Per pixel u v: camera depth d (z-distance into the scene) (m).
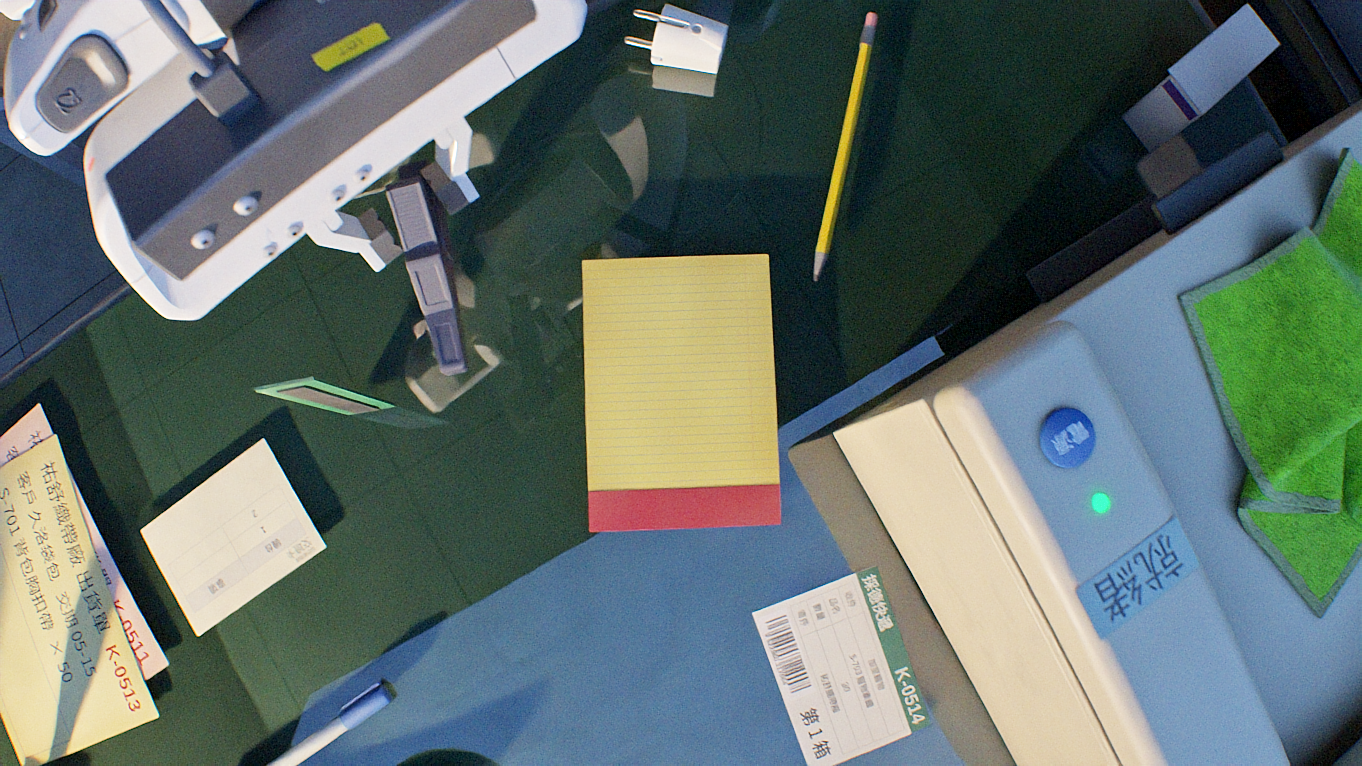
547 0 0.334
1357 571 0.332
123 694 0.506
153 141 0.222
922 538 0.451
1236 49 0.496
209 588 0.517
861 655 0.521
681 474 0.524
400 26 0.225
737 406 0.529
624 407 0.528
